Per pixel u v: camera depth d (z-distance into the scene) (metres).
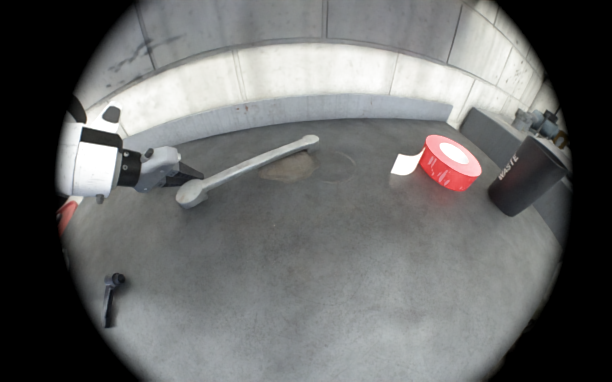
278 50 0.307
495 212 0.232
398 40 0.313
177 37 0.210
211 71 0.301
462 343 0.104
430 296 0.154
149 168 0.152
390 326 0.137
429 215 0.238
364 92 0.430
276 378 0.101
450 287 0.156
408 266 0.184
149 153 0.141
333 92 0.418
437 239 0.207
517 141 0.325
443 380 0.080
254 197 0.264
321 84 0.395
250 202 0.257
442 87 0.432
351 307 0.156
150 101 0.290
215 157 0.343
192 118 0.359
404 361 0.107
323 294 0.167
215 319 0.138
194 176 0.242
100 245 0.165
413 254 0.195
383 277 0.178
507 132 0.358
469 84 0.420
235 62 0.305
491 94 0.454
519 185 0.181
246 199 0.261
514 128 0.402
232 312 0.147
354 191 0.274
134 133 0.329
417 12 0.247
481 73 0.379
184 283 0.161
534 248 0.160
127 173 0.130
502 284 0.138
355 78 0.394
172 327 0.119
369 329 0.137
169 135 0.368
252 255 0.197
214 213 0.240
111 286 0.118
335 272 0.185
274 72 0.347
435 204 0.253
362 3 0.238
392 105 0.457
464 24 0.248
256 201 0.258
